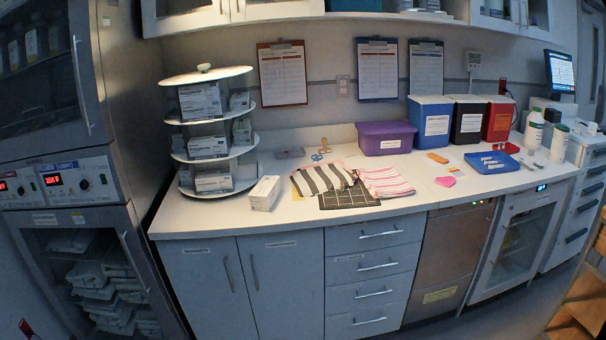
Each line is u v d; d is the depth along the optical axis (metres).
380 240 1.119
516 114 1.697
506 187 1.070
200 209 1.104
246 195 1.183
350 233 1.089
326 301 1.225
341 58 1.474
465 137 1.485
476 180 1.149
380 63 1.480
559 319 0.979
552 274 1.545
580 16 1.401
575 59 1.563
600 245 0.701
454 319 1.480
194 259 1.069
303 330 1.296
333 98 1.551
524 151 1.378
